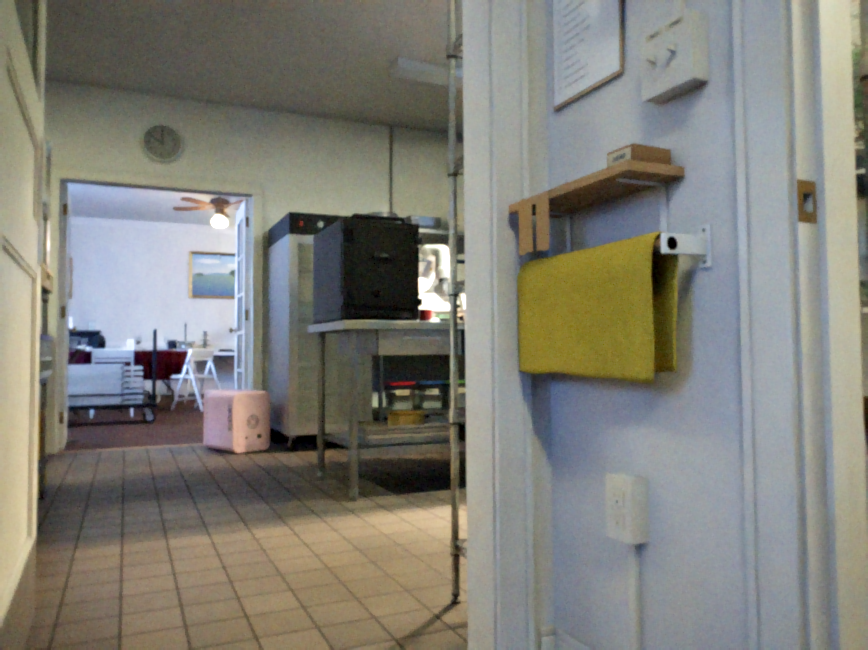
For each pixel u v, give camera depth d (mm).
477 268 1509
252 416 5078
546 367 1338
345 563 2388
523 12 1496
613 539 1307
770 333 977
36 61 1875
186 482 3900
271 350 5550
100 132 5269
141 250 12115
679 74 1110
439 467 4350
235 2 4041
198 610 1961
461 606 1979
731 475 1055
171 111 5487
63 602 2031
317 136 5972
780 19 969
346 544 2624
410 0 4031
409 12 4173
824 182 963
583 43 1397
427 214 6372
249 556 2477
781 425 959
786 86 965
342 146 6061
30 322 1831
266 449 5206
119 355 8094
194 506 3289
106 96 5297
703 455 1106
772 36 980
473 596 1508
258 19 4249
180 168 5497
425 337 3543
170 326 12258
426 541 2658
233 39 4518
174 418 7719
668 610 1173
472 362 1526
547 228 1305
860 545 979
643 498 1217
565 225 1463
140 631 1816
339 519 3016
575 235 1430
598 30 1353
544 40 1538
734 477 1049
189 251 12410
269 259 5676
